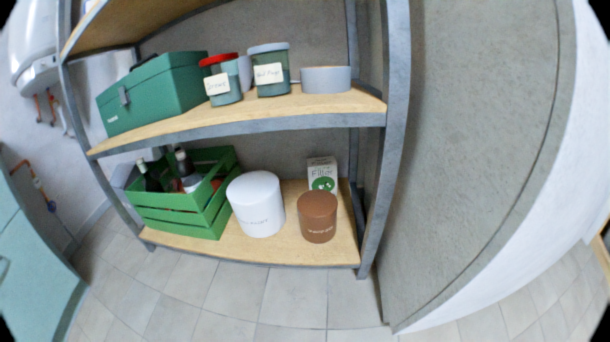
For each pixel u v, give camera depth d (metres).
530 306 0.191
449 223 0.188
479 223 0.131
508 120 0.089
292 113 0.255
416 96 0.264
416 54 0.232
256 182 0.548
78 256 0.512
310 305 0.465
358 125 0.256
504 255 0.100
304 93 0.339
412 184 0.311
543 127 0.052
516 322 0.188
